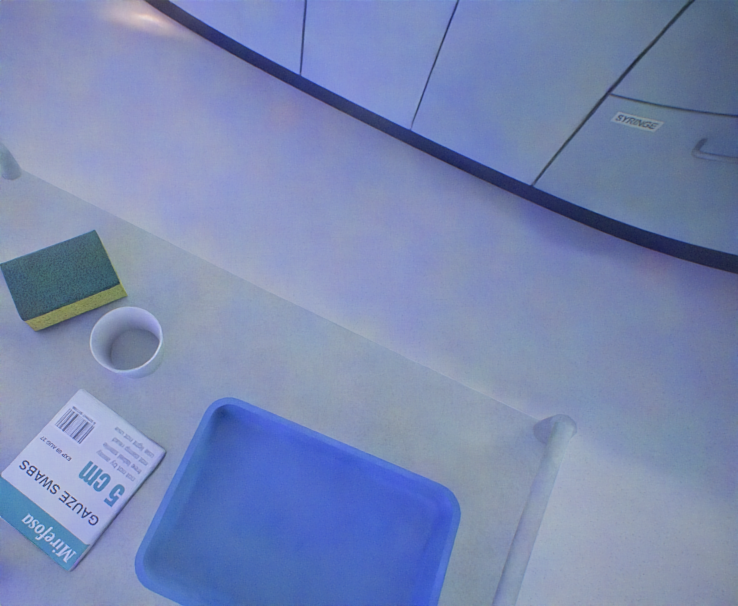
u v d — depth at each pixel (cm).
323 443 45.7
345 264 153.7
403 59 139.1
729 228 137.2
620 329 148.0
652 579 127.6
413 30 132.2
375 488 46.8
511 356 144.9
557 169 141.7
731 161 122.2
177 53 178.3
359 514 46.1
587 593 125.9
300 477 47.0
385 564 44.8
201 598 42.2
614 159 133.2
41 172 162.0
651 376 143.6
